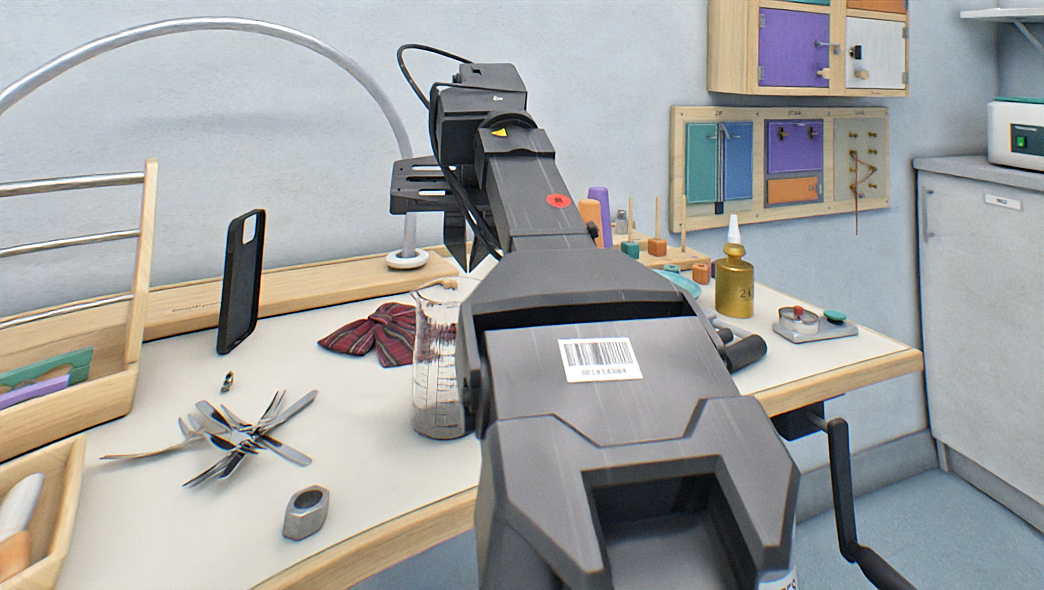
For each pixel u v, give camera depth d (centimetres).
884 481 193.7
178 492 61.3
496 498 19.0
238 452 64.0
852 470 187.4
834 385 84.9
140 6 104.3
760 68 154.5
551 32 143.0
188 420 71.2
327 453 65.0
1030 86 230.8
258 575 52.6
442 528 57.8
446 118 42.6
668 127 159.7
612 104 151.1
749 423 22.1
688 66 163.7
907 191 208.9
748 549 19.1
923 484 197.5
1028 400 186.3
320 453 65.1
